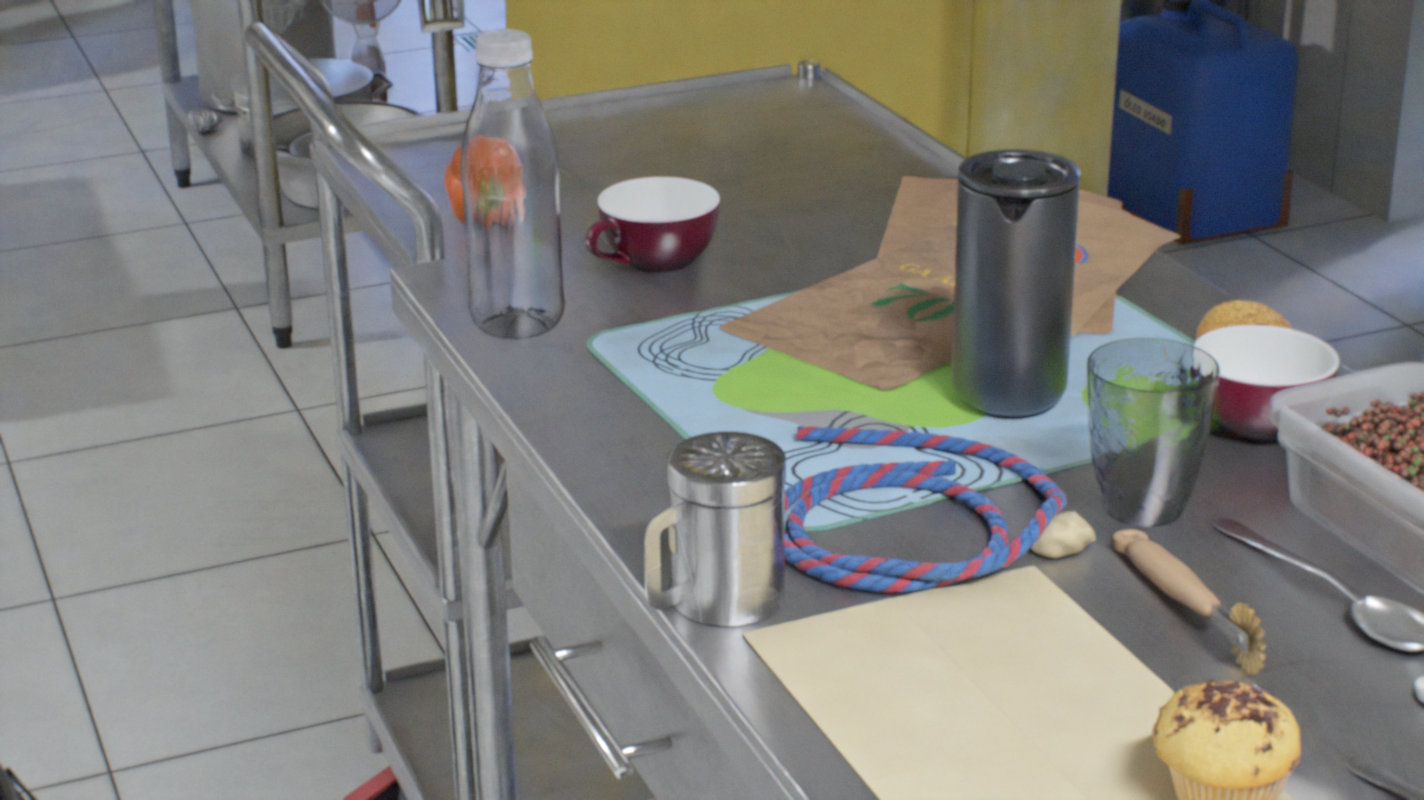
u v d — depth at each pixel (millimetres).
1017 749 1300
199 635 3129
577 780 2466
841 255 1967
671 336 1817
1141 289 1891
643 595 1470
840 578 1463
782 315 1847
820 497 1560
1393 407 1544
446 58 3865
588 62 3604
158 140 4944
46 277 4269
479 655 2068
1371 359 3862
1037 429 1662
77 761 2866
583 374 1761
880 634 1412
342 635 3124
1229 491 1577
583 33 3591
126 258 4347
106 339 4014
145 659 3077
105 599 3219
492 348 1806
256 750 2882
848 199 2085
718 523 1397
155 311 4120
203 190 4667
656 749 1499
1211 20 4367
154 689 3011
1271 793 1223
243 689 3007
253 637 3123
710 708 1387
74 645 3111
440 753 2516
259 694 2996
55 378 3873
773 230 2021
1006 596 1451
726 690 1365
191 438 3664
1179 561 1456
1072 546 1493
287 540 3362
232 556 3322
